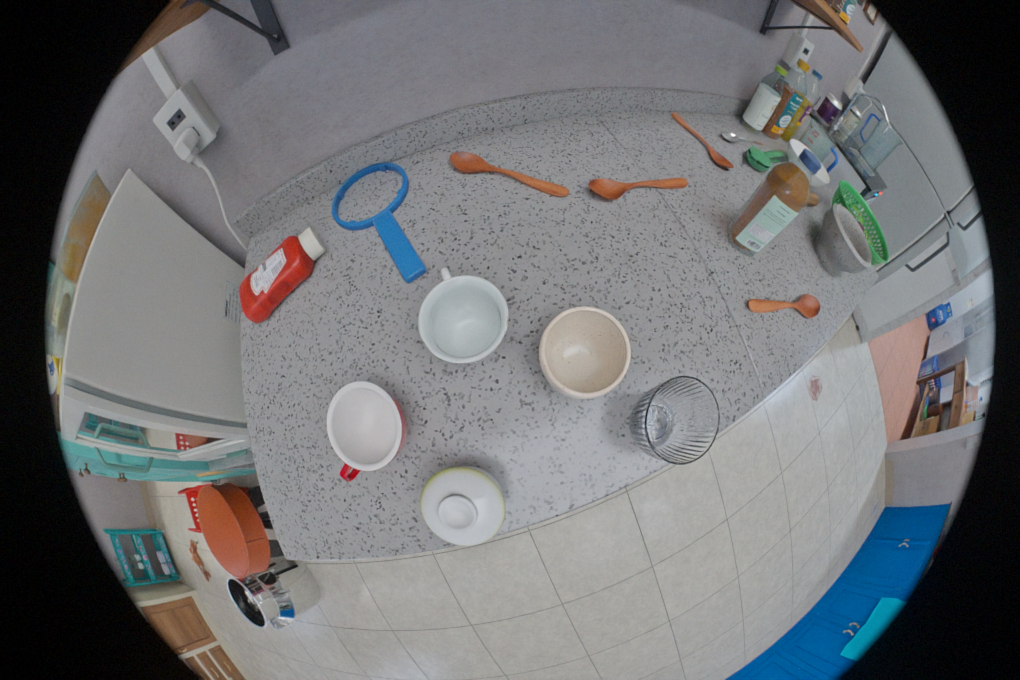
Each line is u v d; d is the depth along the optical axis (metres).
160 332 0.203
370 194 0.442
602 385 0.310
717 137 0.506
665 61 0.403
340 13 0.185
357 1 0.179
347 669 0.619
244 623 0.580
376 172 0.459
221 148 0.251
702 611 0.776
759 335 0.360
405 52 0.293
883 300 0.904
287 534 0.271
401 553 0.279
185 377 0.243
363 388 0.290
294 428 0.324
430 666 0.706
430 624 0.811
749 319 0.368
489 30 0.301
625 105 0.495
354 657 0.671
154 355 0.184
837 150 0.416
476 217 0.418
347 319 0.372
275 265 0.348
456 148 0.470
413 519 0.295
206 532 0.452
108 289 0.095
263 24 0.127
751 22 0.259
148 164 0.144
